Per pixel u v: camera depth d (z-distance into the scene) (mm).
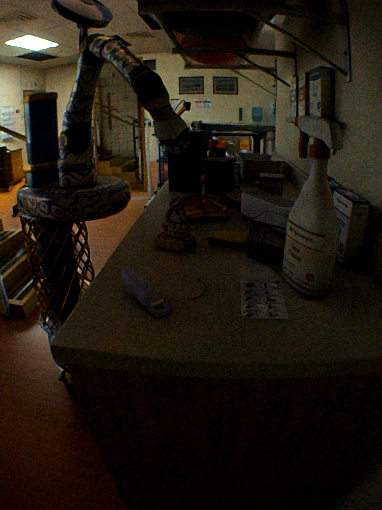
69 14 909
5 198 4951
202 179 976
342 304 461
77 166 1023
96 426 466
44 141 1121
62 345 388
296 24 1000
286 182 1288
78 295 1454
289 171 1301
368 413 398
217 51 1124
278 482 503
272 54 1101
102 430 466
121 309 469
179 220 648
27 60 5880
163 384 398
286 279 529
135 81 695
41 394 1298
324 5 667
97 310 465
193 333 416
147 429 448
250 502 555
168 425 437
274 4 567
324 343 381
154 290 475
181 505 587
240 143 7403
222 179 1043
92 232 3248
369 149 574
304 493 528
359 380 369
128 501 614
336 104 737
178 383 395
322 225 439
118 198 1067
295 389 382
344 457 456
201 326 430
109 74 3286
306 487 513
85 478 921
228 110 7486
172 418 428
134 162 3702
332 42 681
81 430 1135
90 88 913
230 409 408
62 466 957
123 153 3669
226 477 500
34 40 4414
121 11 3688
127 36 5159
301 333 405
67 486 875
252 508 573
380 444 422
